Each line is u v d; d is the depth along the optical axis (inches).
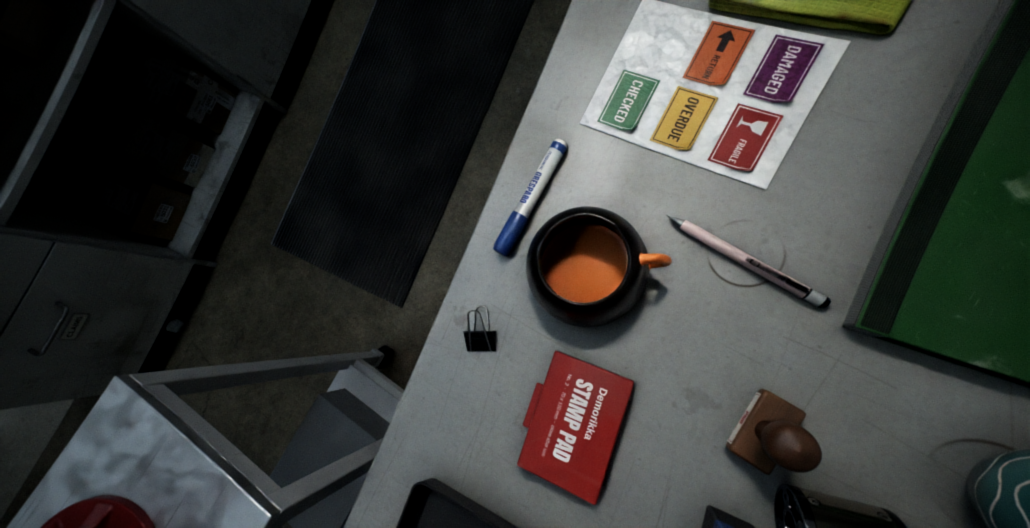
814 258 14.89
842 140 15.23
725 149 16.03
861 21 15.19
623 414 15.11
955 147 13.78
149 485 22.17
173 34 46.15
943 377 13.66
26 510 23.72
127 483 22.51
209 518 21.03
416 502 16.78
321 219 56.20
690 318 15.59
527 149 18.25
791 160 15.53
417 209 52.70
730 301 15.34
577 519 15.62
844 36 15.73
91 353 50.19
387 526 17.43
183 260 55.53
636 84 17.28
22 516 23.71
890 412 13.82
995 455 12.79
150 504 21.98
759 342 14.93
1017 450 12.33
